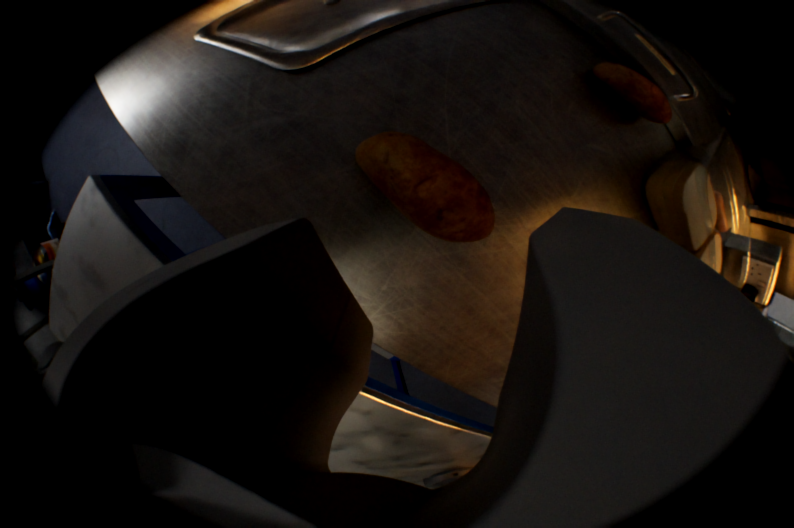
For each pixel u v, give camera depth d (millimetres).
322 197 179
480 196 150
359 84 148
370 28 117
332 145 165
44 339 454
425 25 124
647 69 124
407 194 139
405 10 111
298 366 58
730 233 288
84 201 116
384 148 133
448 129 172
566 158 193
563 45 139
